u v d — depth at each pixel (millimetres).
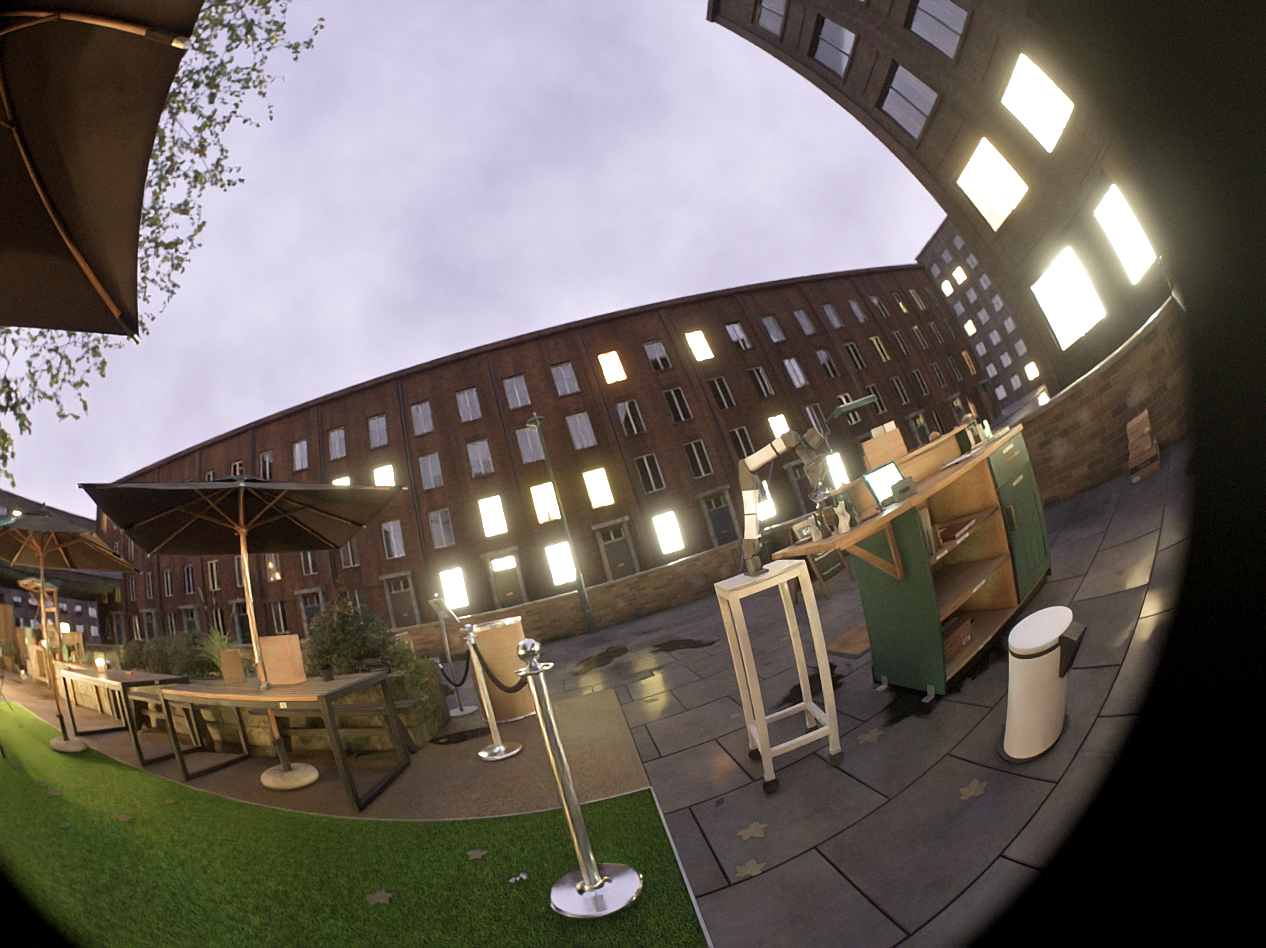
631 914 647
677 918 562
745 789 1152
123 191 565
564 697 3548
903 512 1262
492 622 3779
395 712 2494
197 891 556
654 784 1485
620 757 1913
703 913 547
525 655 1085
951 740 639
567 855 1078
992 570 1012
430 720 2906
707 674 2920
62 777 866
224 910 510
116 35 239
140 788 1284
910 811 489
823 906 353
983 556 1194
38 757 905
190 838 939
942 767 557
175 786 1512
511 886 908
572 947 542
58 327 744
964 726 644
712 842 892
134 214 626
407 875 1011
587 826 1275
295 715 2575
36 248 541
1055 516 1292
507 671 3301
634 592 7832
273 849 1078
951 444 1716
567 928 632
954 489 1425
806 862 570
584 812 1406
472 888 919
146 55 324
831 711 1076
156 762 1833
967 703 745
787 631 3152
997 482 1110
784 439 1419
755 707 1192
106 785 1115
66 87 261
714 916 517
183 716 2725
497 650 3361
